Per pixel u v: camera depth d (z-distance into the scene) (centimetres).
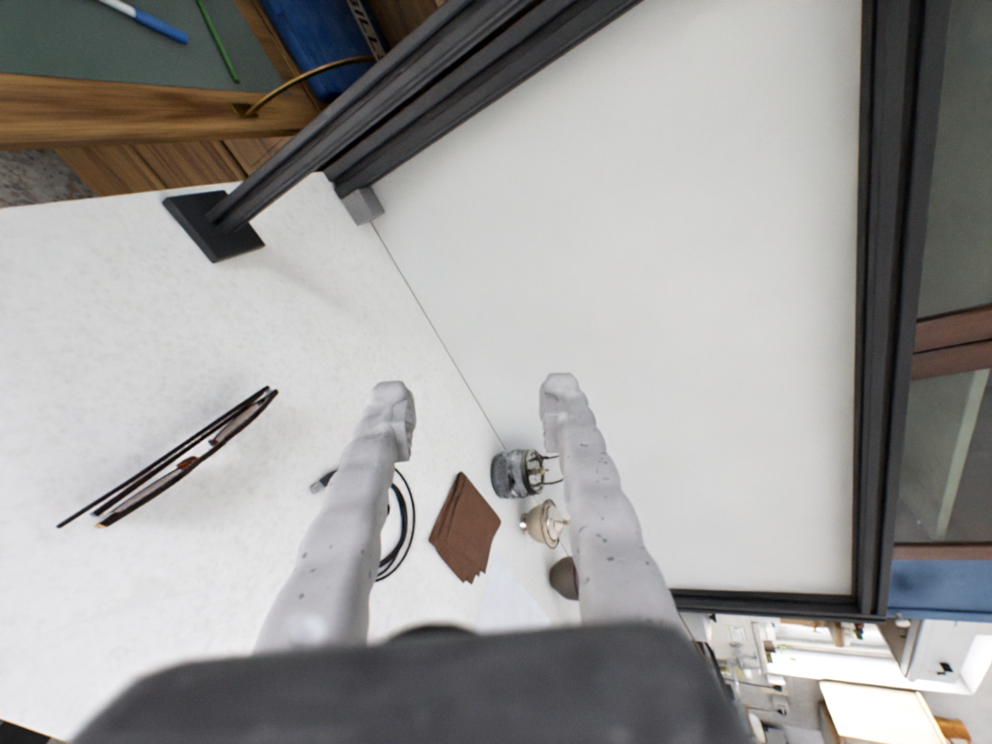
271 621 5.9
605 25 36.4
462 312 60.9
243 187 30.6
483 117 44.1
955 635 113.8
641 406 62.5
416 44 22.1
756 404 56.7
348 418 43.6
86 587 23.0
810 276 44.9
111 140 33.7
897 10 29.3
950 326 50.7
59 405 23.7
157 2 39.8
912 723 185.2
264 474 33.8
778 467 62.4
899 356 43.9
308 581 6.6
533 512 74.9
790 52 34.7
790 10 33.2
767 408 56.6
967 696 184.5
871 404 48.1
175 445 28.5
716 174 41.5
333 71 58.5
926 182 34.6
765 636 222.6
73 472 23.6
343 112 25.6
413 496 50.3
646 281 50.3
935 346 52.6
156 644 25.1
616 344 56.9
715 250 45.9
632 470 71.8
